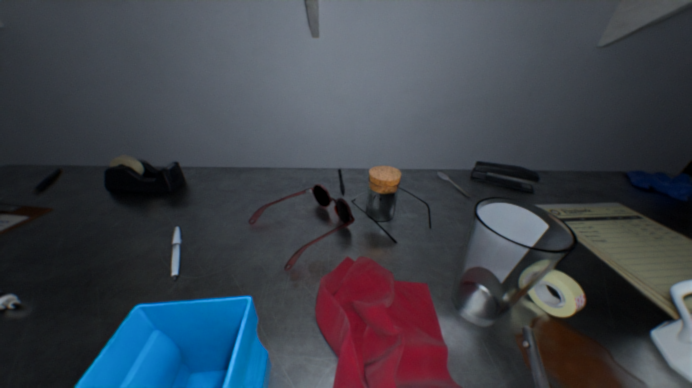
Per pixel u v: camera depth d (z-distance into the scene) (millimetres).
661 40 523
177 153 634
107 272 337
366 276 318
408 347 250
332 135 620
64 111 566
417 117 601
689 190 559
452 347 262
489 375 239
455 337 271
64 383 225
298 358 248
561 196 563
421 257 379
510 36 510
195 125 594
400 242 408
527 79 559
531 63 540
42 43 491
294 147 635
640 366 250
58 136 599
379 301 289
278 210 482
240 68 528
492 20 493
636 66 551
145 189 523
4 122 576
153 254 369
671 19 502
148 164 547
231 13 474
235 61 520
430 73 545
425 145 644
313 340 264
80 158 633
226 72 531
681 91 586
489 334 275
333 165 668
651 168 707
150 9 466
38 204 478
